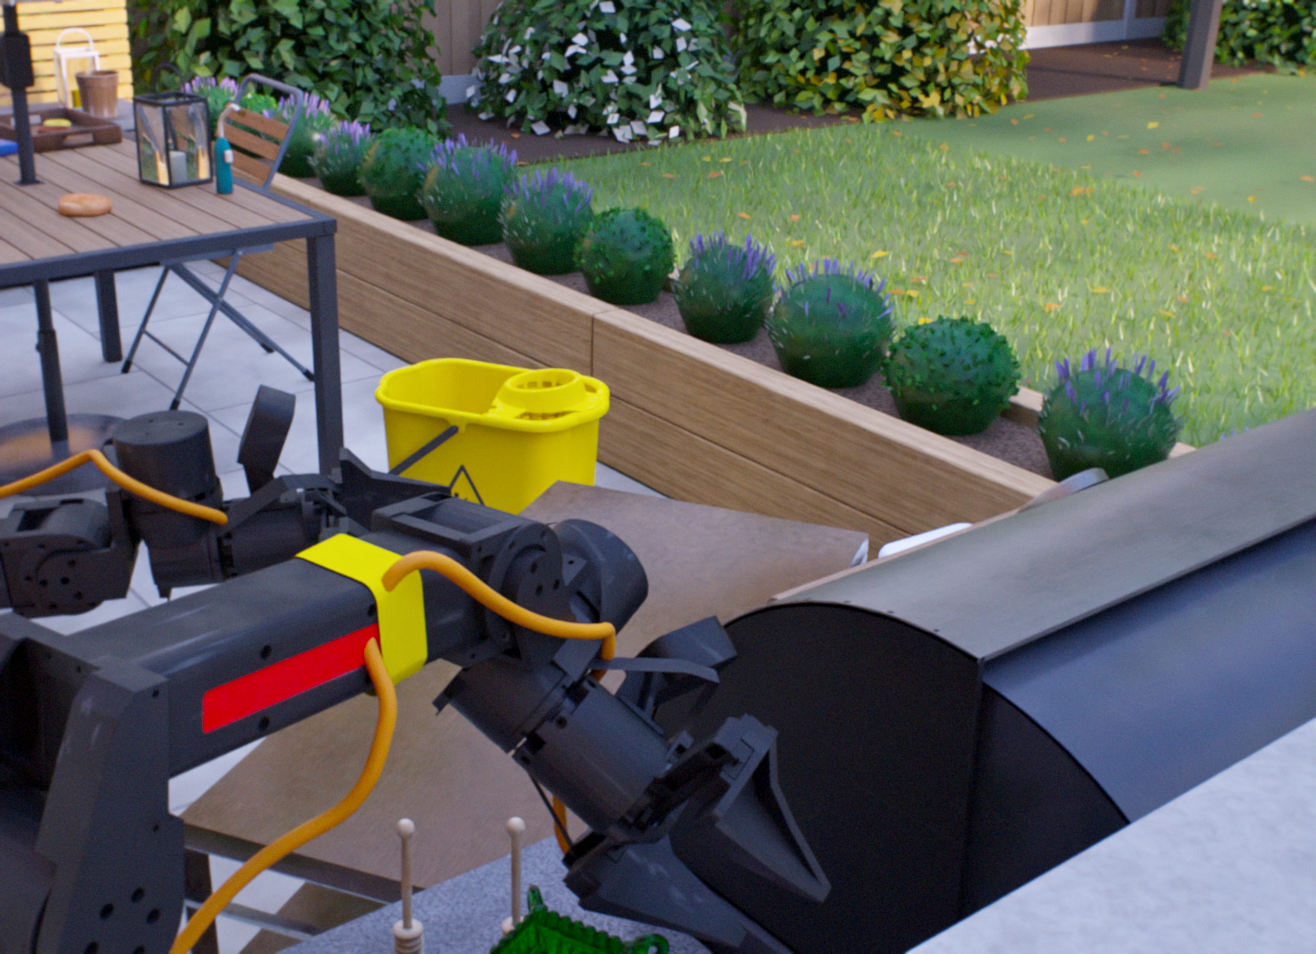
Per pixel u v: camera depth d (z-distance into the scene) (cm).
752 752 74.9
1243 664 91.9
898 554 132.4
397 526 72.0
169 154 381.5
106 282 482.3
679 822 111.1
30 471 398.2
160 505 103.1
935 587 93.2
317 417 381.3
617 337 409.3
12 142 419.4
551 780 78.1
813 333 372.4
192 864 203.7
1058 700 85.8
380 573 66.0
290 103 574.2
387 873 190.0
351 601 64.3
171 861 56.1
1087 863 36.8
